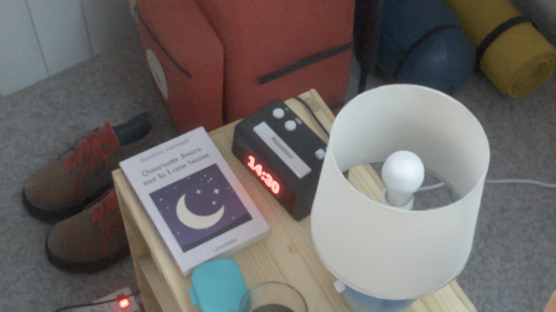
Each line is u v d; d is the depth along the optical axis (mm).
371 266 892
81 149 1689
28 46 1789
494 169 1827
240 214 1140
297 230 1149
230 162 1211
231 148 1208
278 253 1128
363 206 832
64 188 1696
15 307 1625
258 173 1169
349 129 944
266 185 1166
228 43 1429
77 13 1804
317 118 1247
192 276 1072
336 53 1513
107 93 1928
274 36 1434
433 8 1837
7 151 1831
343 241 892
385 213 823
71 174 1697
